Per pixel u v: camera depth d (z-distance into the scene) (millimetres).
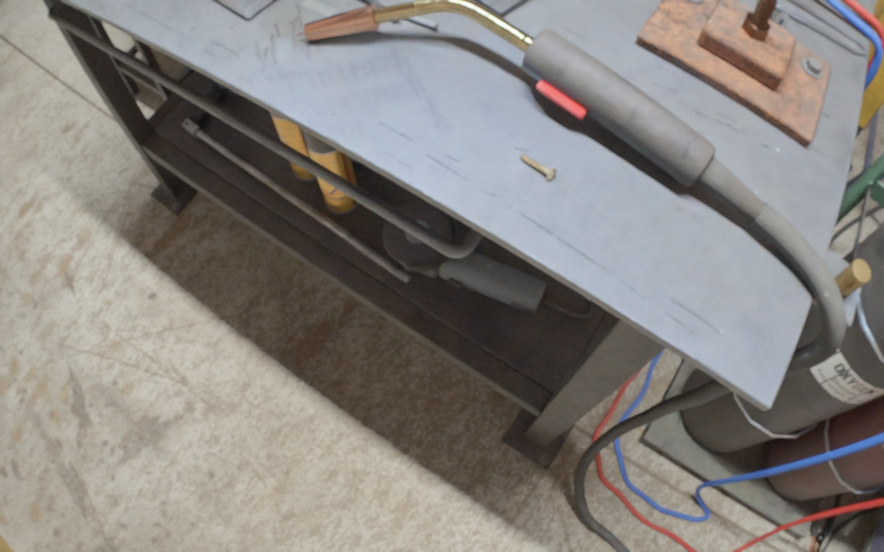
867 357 584
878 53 494
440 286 1050
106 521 1102
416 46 456
